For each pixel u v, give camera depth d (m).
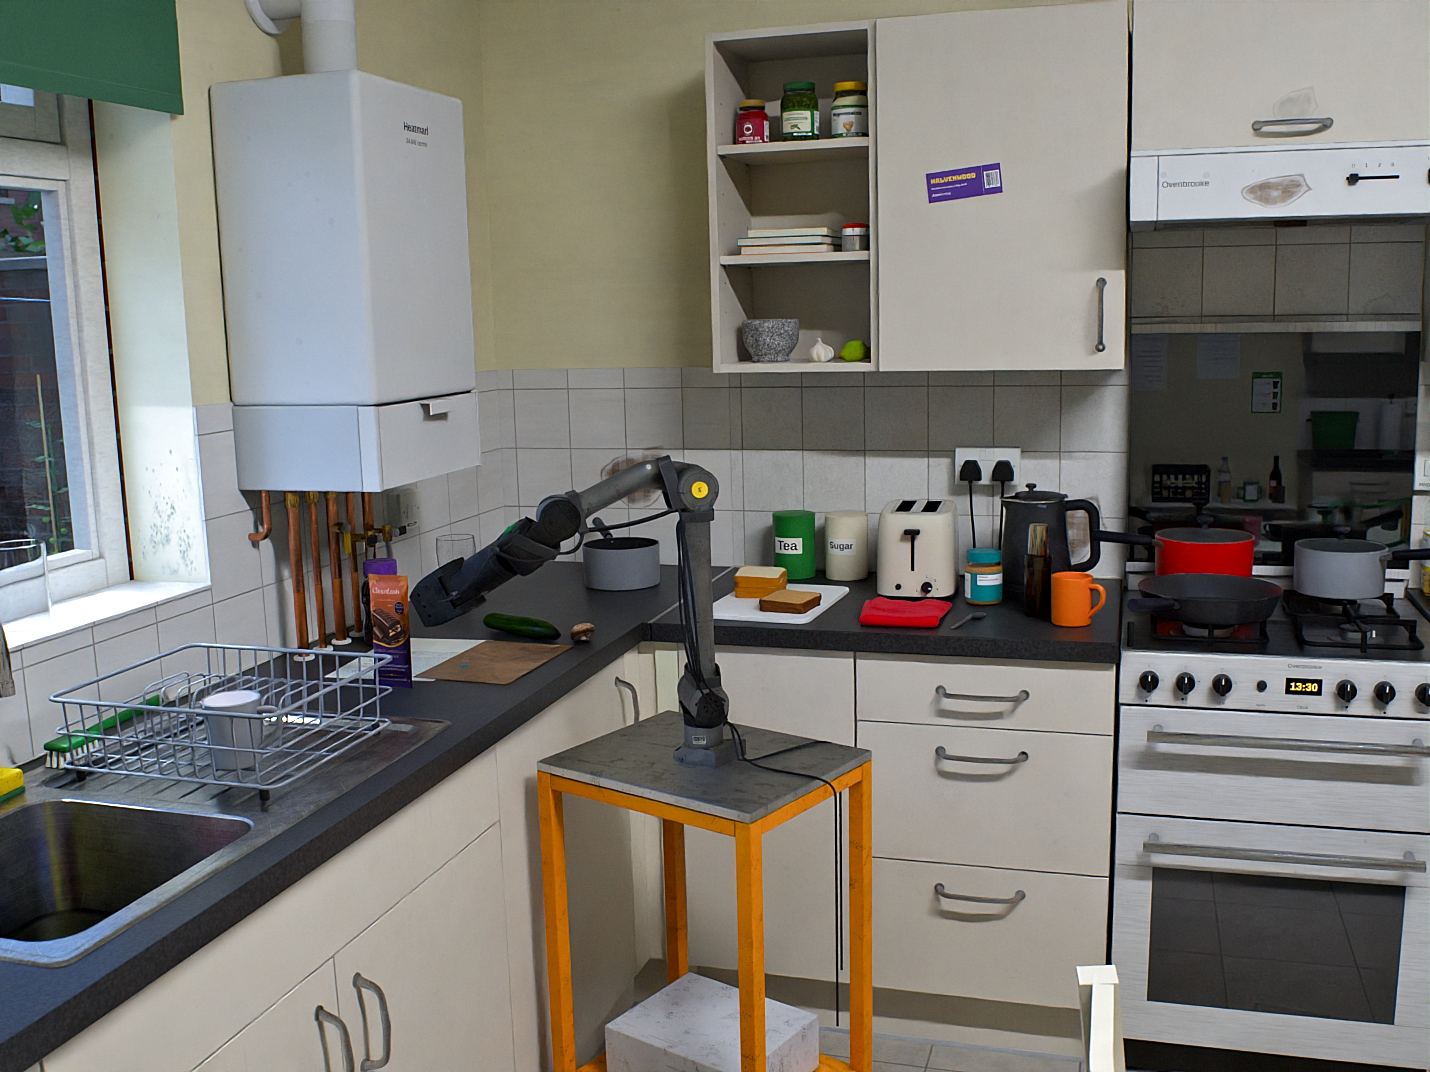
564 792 2.259
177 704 2.021
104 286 2.369
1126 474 3.069
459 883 2.109
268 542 2.568
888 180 2.806
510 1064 2.299
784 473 3.302
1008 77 2.703
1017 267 2.761
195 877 1.562
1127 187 2.900
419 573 3.123
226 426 2.438
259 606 2.546
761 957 2.078
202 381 2.381
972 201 2.765
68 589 2.306
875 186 2.836
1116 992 1.197
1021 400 3.109
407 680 2.354
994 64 2.707
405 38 3.006
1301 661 2.456
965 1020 2.838
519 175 3.380
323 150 2.311
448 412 2.621
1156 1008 2.636
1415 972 2.480
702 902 2.898
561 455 3.465
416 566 3.109
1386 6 2.484
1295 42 2.540
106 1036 1.366
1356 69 2.517
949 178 2.769
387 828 1.898
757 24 3.148
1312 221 2.698
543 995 2.427
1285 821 2.505
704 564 2.216
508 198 3.399
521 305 3.436
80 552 2.351
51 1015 1.264
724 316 3.016
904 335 2.850
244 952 1.588
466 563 2.202
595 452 3.437
